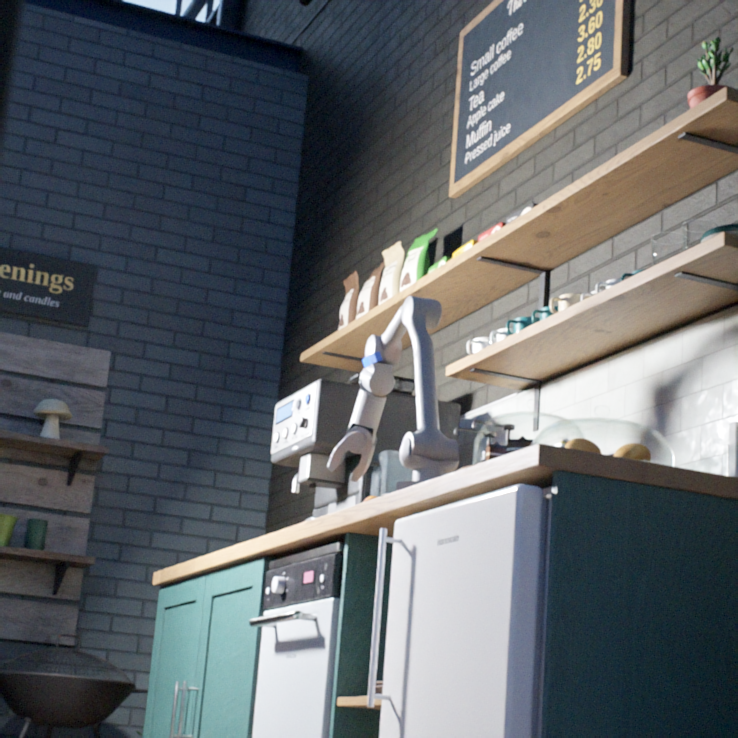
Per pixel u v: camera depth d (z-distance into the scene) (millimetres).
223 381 5753
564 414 3665
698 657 2507
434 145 4776
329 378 5318
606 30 3768
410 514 3017
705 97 3046
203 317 5776
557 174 3943
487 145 4325
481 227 4333
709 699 2498
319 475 3959
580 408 3597
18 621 5242
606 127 3738
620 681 2438
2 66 375
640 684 2452
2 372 5425
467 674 2532
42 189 5631
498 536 2514
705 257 2848
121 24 6066
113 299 5649
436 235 4634
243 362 5802
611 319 3269
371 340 3491
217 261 5848
